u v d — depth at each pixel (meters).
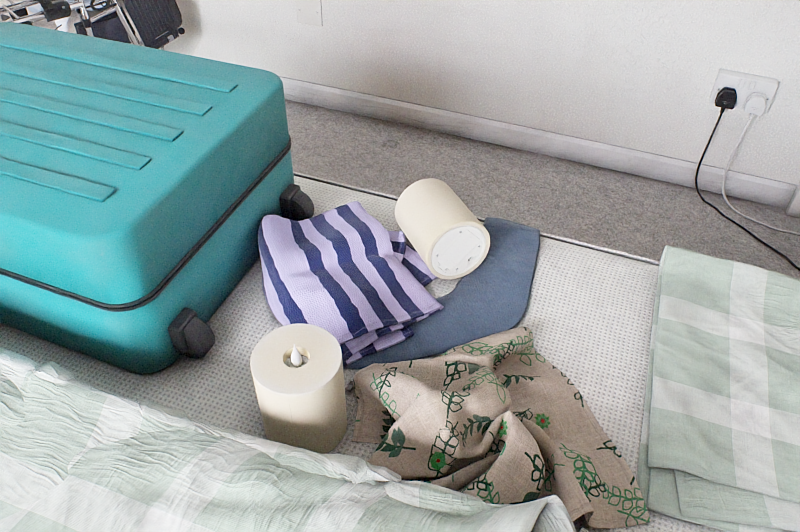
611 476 0.683
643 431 0.724
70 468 0.576
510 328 0.834
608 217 1.827
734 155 1.839
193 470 0.567
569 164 2.009
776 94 1.693
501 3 1.808
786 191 1.833
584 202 1.874
